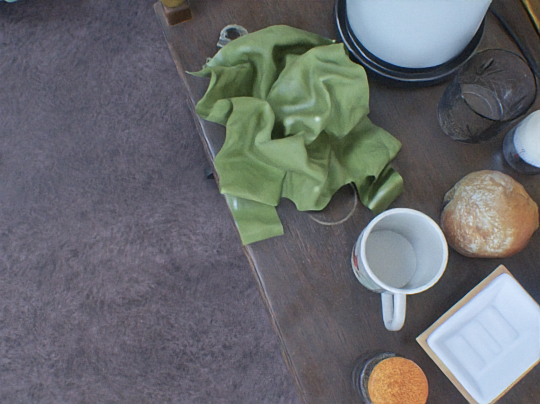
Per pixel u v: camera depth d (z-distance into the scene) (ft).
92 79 5.018
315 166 1.992
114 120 4.942
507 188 2.021
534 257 2.145
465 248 2.046
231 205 2.167
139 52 5.071
